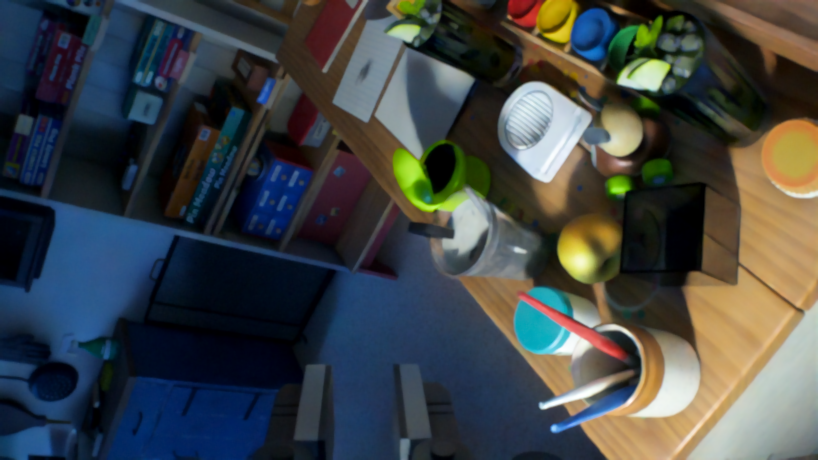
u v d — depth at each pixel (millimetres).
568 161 729
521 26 823
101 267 2316
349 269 2303
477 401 1981
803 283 500
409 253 2395
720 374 542
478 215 680
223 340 2714
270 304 2781
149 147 1785
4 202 1922
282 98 2238
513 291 756
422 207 799
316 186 2214
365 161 1066
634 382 602
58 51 1549
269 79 1824
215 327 2718
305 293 2813
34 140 1637
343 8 1230
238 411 2573
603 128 592
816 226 499
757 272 534
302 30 1379
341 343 2626
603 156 637
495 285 781
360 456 2380
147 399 2325
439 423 144
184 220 1989
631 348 600
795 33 443
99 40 1545
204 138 1865
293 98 2257
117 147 2066
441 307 2199
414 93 985
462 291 2134
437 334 2187
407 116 991
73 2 1500
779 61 549
